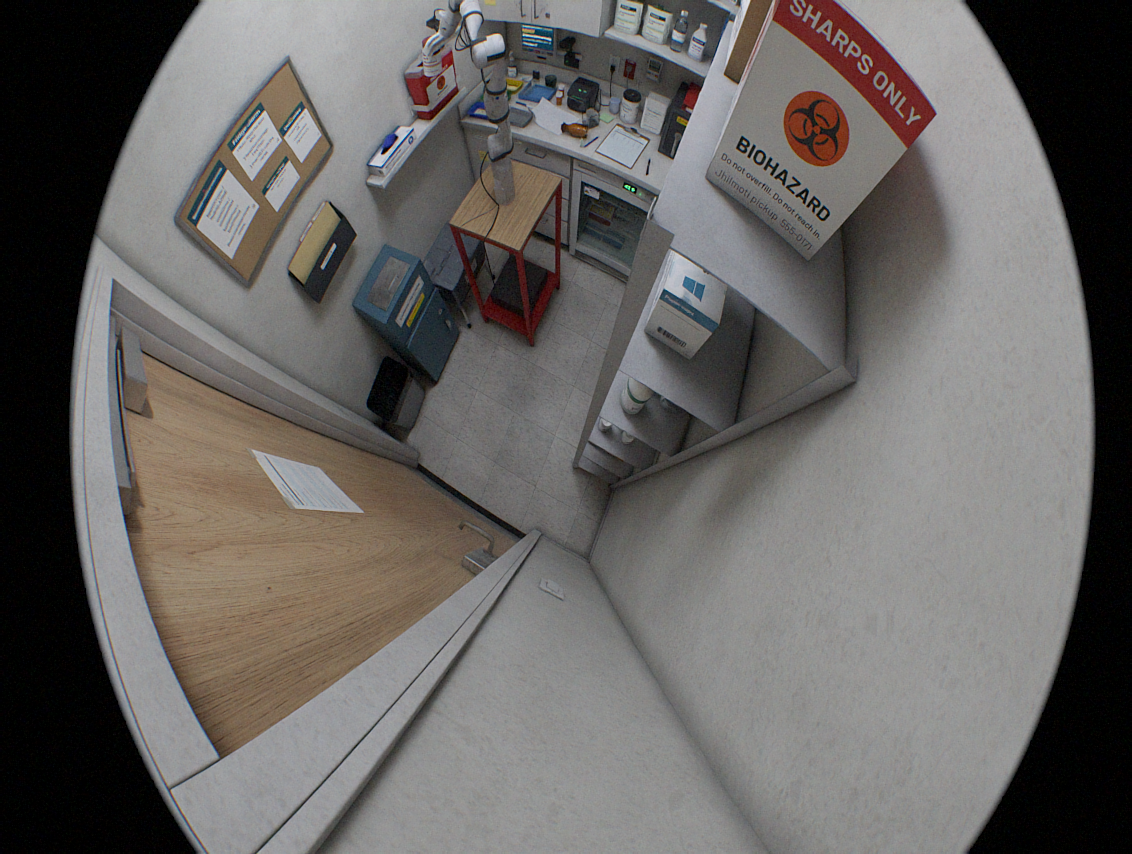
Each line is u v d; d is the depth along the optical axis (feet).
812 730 0.575
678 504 2.658
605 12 3.109
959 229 0.402
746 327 2.170
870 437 0.794
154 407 0.587
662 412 3.108
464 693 0.807
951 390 0.456
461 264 5.861
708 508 2.039
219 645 0.383
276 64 1.195
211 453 0.952
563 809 0.531
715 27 3.084
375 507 2.607
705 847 0.472
